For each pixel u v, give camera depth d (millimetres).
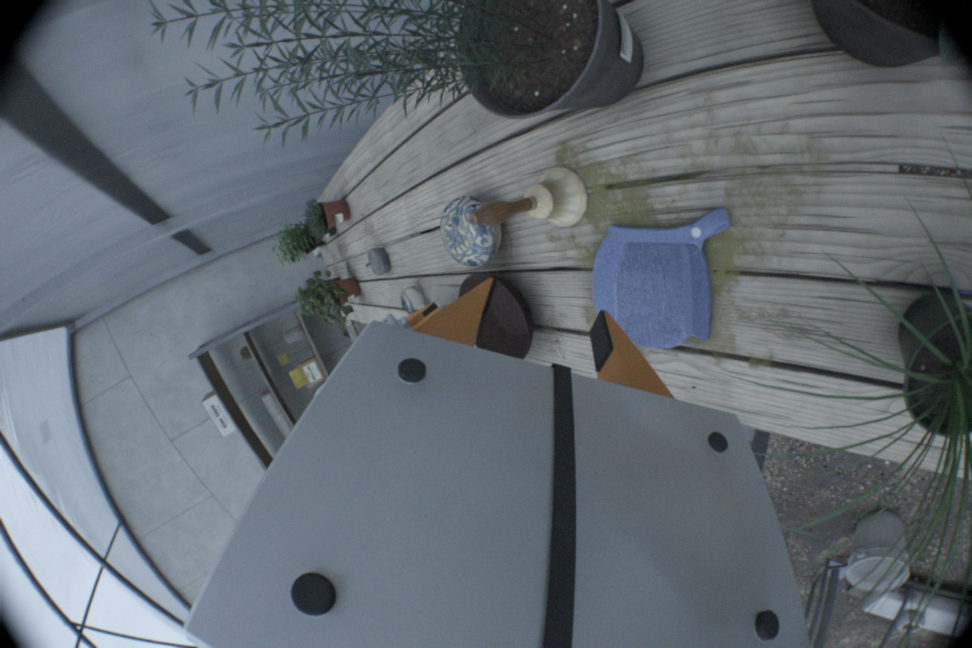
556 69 193
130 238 736
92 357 1228
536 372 74
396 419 56
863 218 143
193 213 898
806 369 238
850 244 161
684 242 284
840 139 131
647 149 275
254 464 2162
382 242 864
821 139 144
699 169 246
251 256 1996
